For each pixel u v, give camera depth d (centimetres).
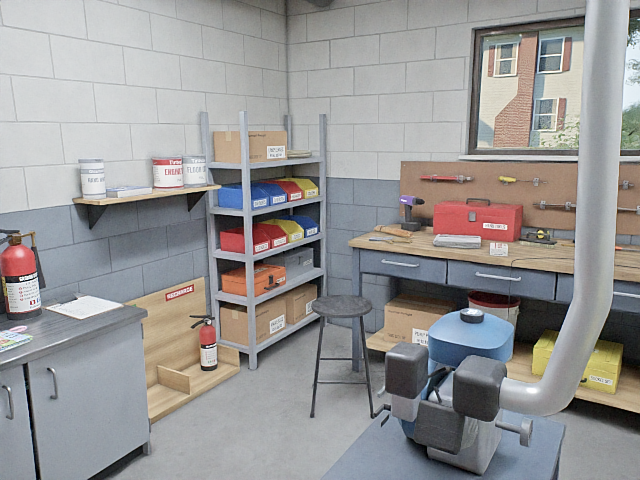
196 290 344.4
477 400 116.1
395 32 357.5
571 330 106.3
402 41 356.0
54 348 207.2
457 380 118.0
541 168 322.5
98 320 231.5
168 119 312.7
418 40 350.1
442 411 122.2
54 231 259.4
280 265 383.2
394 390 128.3
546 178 322.1
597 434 275.0
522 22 318.5
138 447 259.3
